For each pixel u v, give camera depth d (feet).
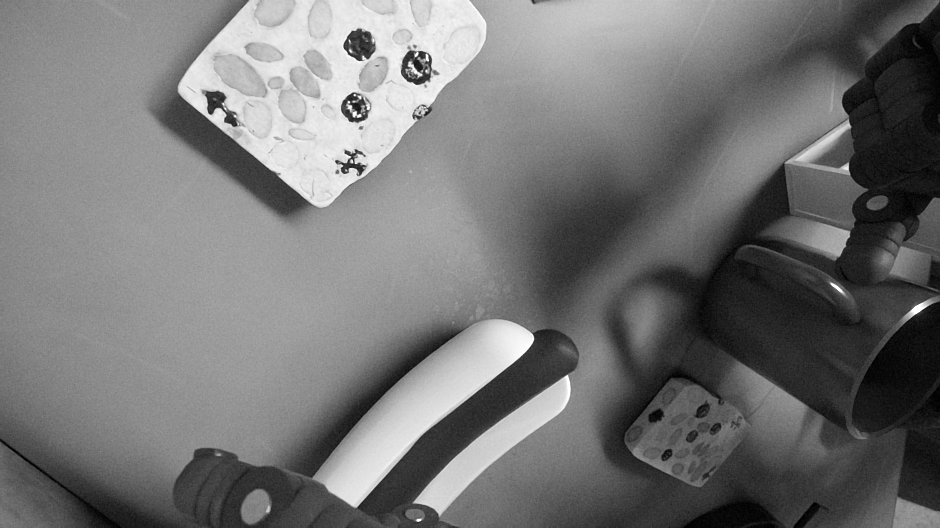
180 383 0.644
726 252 0.933
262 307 0.647
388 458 0.646
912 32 0.469
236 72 0.496
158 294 0.593
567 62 0.672
